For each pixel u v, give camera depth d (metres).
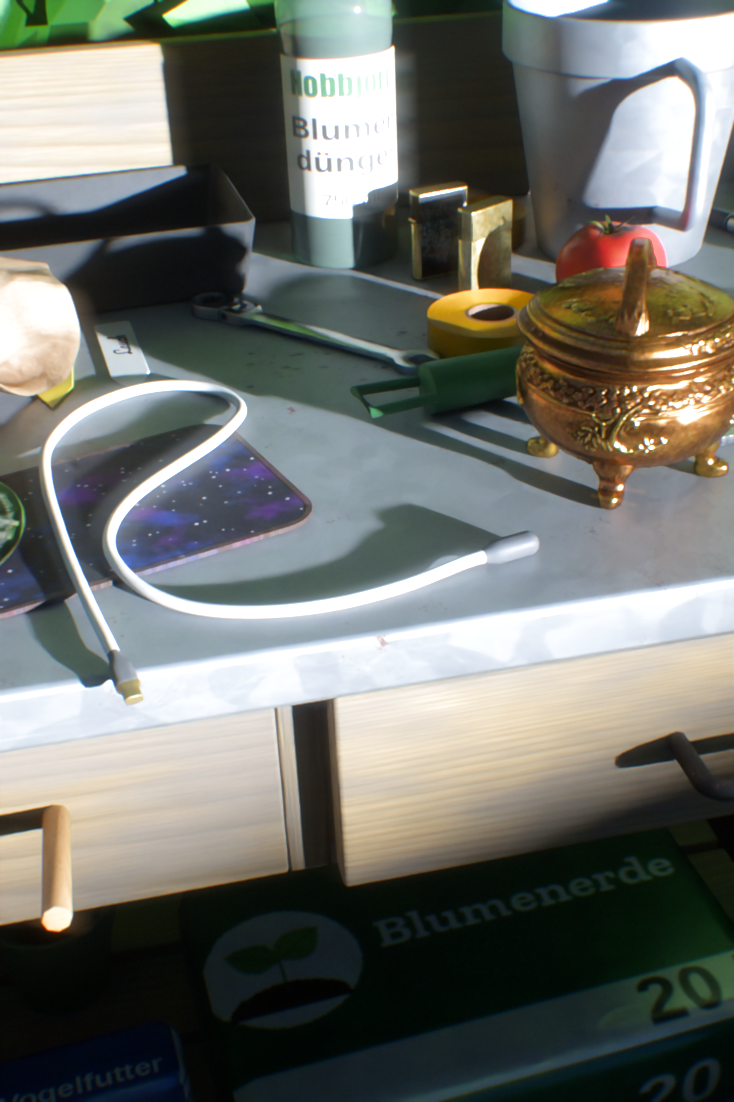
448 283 0.899
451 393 0.722
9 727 0.549
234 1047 1.007
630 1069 0.998
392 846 0.637
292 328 0.829
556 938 1.079
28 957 1.107
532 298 0.656
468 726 0.611
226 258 0.874
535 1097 0.981
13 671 0.554
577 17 0.935
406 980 1.049
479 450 0.700
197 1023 1.158
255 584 0.602
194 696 0.561
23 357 0.792
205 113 0.968
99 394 0.773
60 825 0.597
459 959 1.064
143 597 0.596
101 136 0.960
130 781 0.614
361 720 0.596
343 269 0.928
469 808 0.636
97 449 0.716
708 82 0.786
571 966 1.055
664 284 0.631
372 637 0.567
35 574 0.609
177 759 0.613
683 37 0.804
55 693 0.546
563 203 0.890
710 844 1.323
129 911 1.268
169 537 0.632
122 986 1.194
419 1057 0.989
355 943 1.082
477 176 1.034
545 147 0.878
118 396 0.761
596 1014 1.016
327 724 0.650
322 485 0.675
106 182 0.963
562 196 0.888
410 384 0.737
